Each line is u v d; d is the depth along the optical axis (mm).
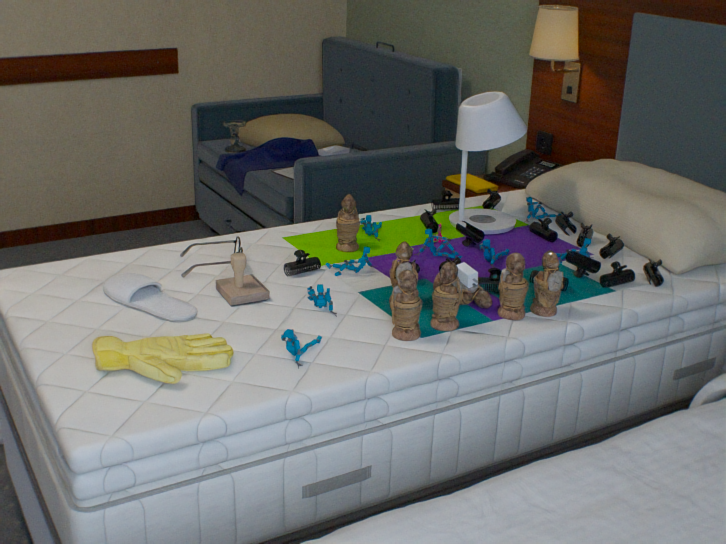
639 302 2042
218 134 4267
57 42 3876
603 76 3037
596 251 2349
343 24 4546
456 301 1848
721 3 2577
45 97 3929
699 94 2673
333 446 1676
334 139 4132
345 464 1702
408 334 1820
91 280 2070
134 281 1963
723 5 2572
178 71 4181
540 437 1968
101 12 3927
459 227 2359
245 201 3794
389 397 1722
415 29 4021
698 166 2722
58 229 4155
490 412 1858
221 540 1612
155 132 4241
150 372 1617
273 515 1654
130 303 1928
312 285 2080
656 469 1538
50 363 1688
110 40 3988
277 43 4400
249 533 1640
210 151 4085
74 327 1836
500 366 1851
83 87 3999
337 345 1797
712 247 2204
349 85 4197
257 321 1890
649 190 2488
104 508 1470
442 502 1420
